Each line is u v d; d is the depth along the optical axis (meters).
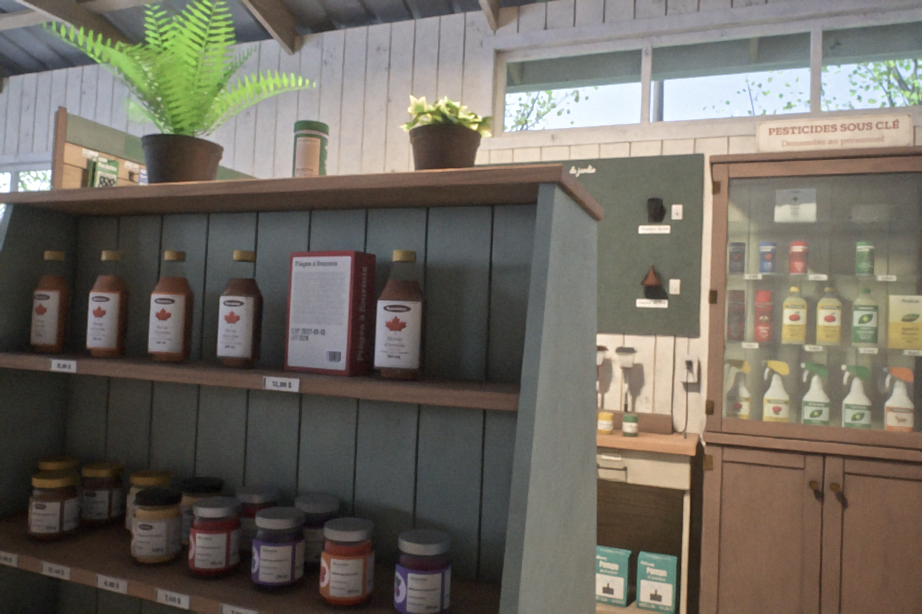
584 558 1.154
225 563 1.007
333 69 3.719
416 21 3.550
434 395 0.891
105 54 1.210
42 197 1.224
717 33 3.056
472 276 1.078
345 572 0.915
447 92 3.467
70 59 4.499
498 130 3.410
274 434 1.197
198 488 1.133
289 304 1.089
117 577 0.994
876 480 2.341
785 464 2.440
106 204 1.228
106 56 1.213
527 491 0.812
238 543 1.030
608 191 3.132
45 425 1.338
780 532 2.441
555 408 0.927
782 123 2.504
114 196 1.161
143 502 1.044
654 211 2.993
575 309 1.030
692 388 2.978
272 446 1.198
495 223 1.069
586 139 3.190
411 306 0.982
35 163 4.592
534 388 0.839
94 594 1.331
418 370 0.982
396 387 0.911
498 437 1.050
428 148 1.073
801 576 2.406
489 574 1.045
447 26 3.485
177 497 1.068
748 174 2.532
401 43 3.576
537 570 0.861
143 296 1.321
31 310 1.305
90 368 1.111
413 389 0.902
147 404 1.305
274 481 1.193
